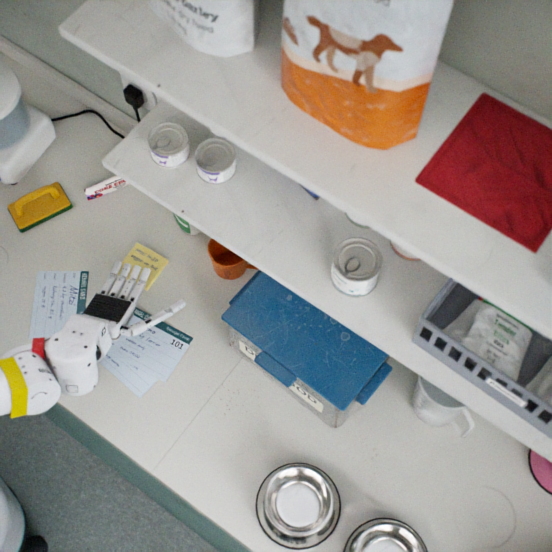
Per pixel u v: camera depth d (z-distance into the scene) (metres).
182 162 1.358
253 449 1.536
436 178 0.987
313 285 1.270
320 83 0.963
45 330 1.631
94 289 1.672
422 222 0.963
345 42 0.876
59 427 2.470
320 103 0.994
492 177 0.988
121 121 1.805
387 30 0.836
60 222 1.736
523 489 1.508
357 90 0.925
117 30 1.081
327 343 1.464
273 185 1.345
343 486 1.508
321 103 0.993
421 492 1.505
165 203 1.333
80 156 1.806
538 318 0.912
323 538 1.458
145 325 1.541
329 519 1.432
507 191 0.980
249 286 1.511
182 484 1.508
